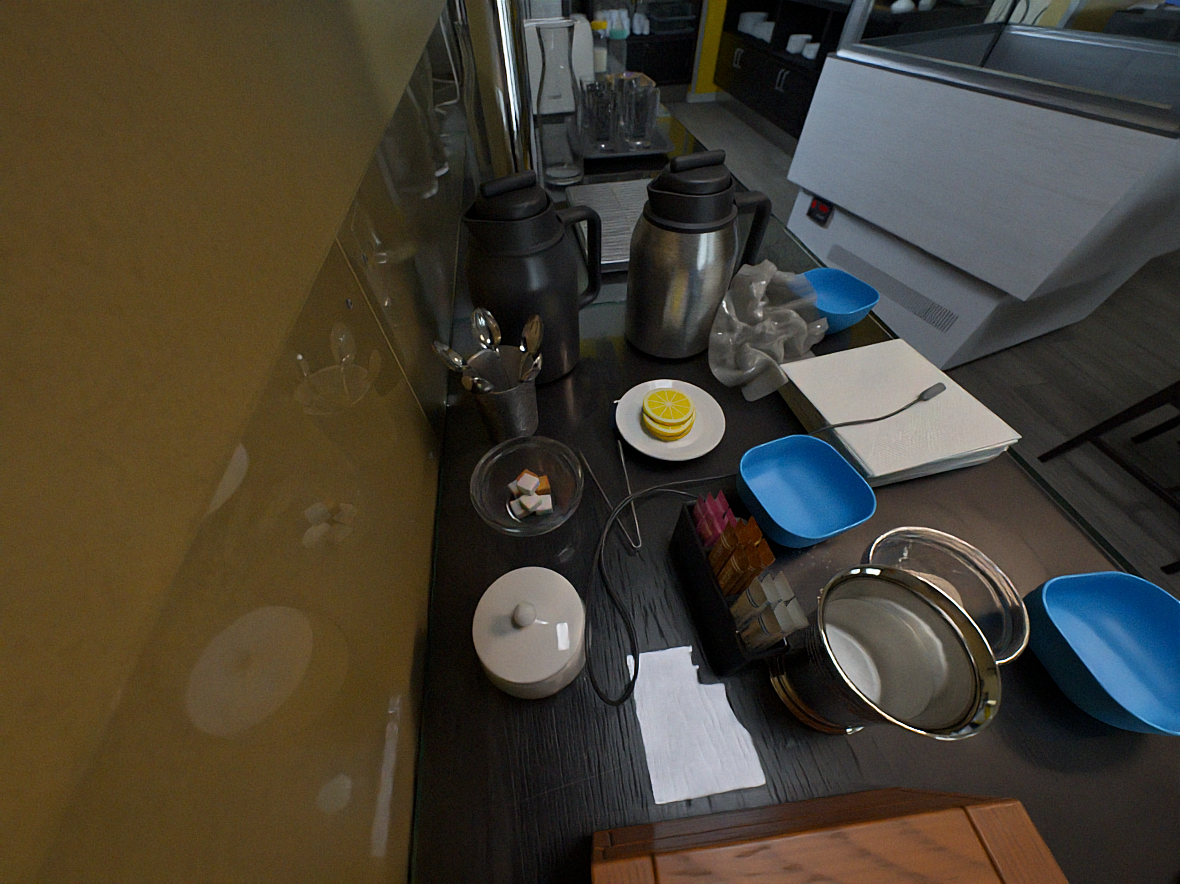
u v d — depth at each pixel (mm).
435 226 594
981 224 1386
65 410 107
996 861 176
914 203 1550
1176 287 2108
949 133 1389
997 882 173
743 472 397
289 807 166
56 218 111
